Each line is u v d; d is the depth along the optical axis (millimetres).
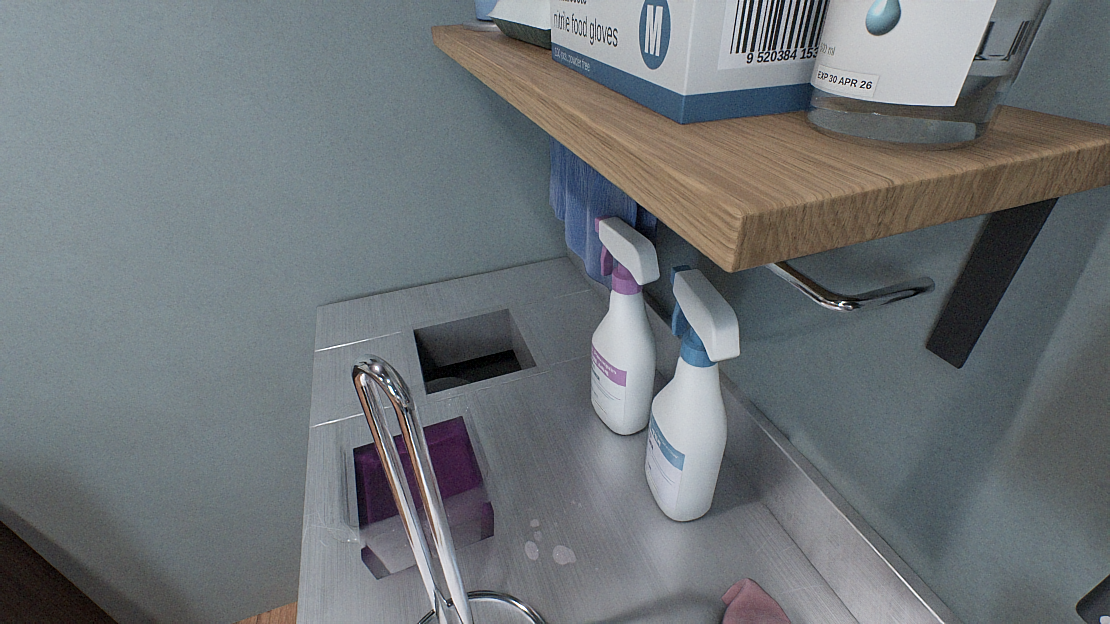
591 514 544
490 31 645
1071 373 273
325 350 792
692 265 612
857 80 204
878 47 195
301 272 880
